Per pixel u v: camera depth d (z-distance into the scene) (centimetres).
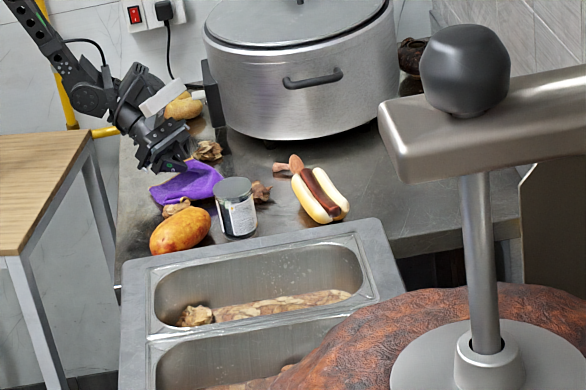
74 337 276.2
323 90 189.9
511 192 171.6
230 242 165.0
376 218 162.2
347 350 55.6
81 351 278.3
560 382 49.1
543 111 42.4
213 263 161.4
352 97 191.8
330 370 54.9
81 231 261.4
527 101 43.4
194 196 187.4
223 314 162.2
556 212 67.0
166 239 171.8
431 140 42.4
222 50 194.4
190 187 189.5
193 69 241.4
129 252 180.1
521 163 42.4
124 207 193.6
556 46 150.2
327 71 188.4
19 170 207.8
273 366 147.1
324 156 194.3
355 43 187.7
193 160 191.3
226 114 203.7
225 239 177.4
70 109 241.7
